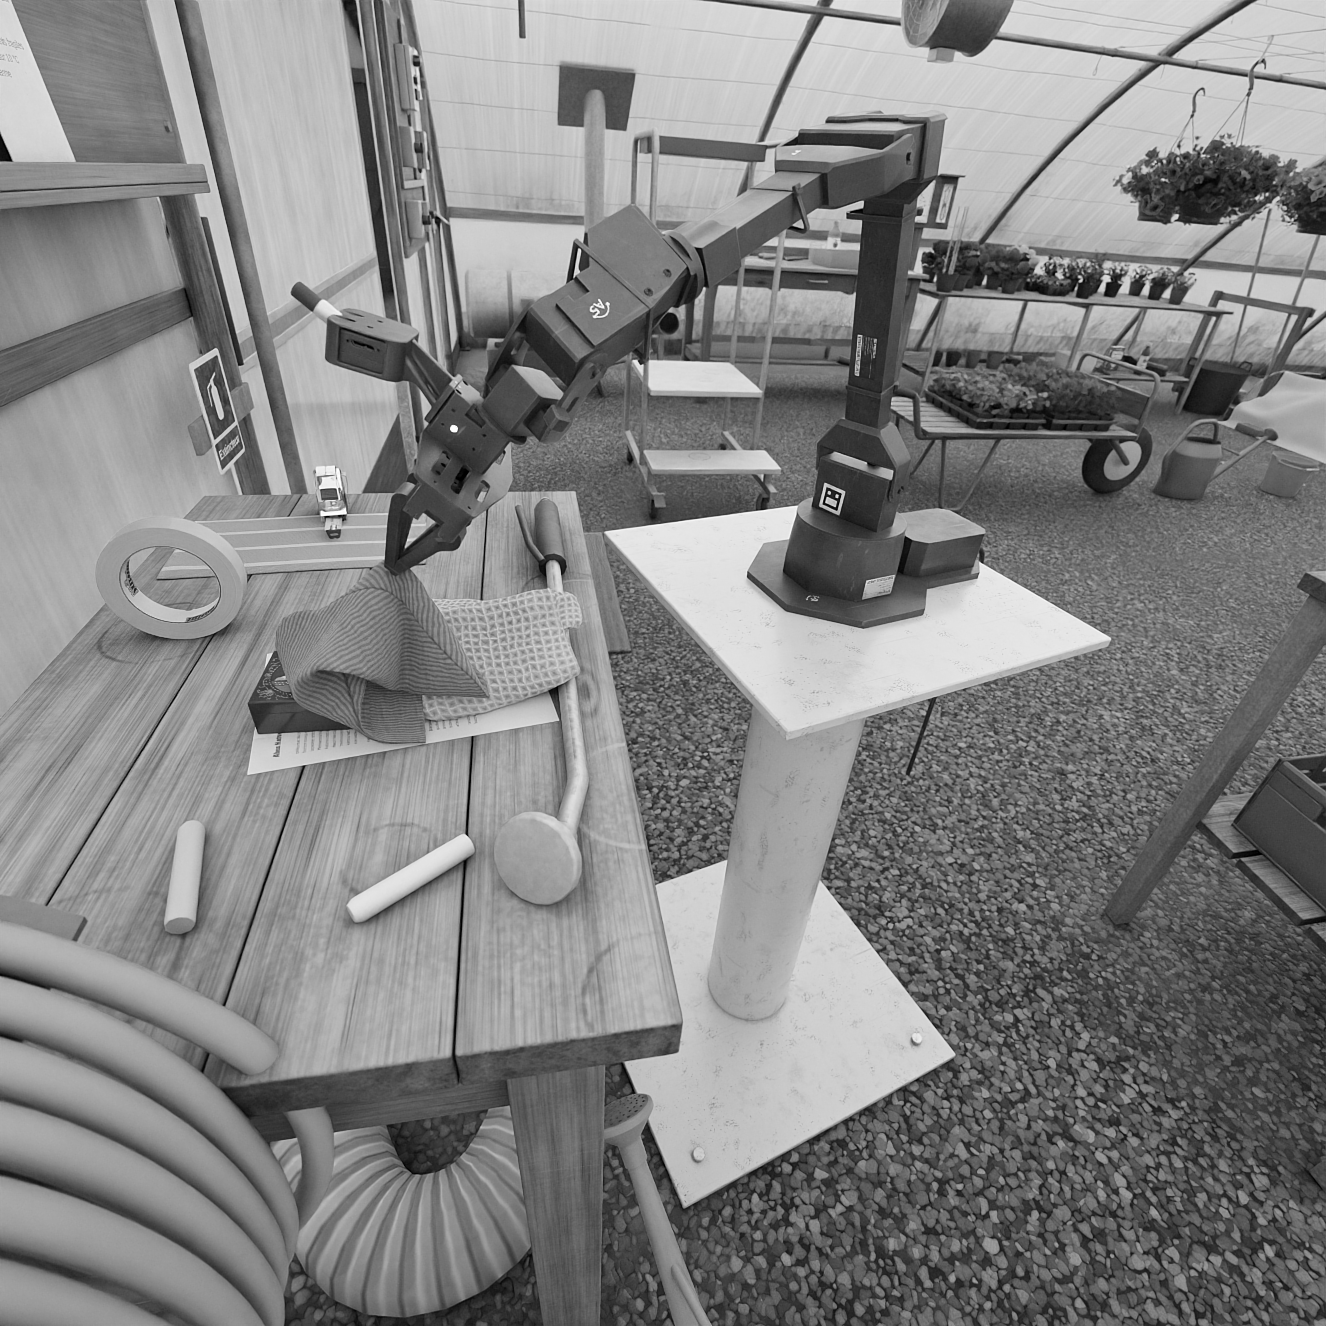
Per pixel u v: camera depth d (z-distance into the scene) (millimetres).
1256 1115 1186
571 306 427
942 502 3372
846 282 4532
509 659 603
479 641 608
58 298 740
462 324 5552
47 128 619
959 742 1972
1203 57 3823
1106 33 3635
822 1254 997
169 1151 304
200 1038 331
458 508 427
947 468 3984
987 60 3837
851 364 696
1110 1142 1140
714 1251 992
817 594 791
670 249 455
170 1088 313
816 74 3920
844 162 496
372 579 522
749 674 669
